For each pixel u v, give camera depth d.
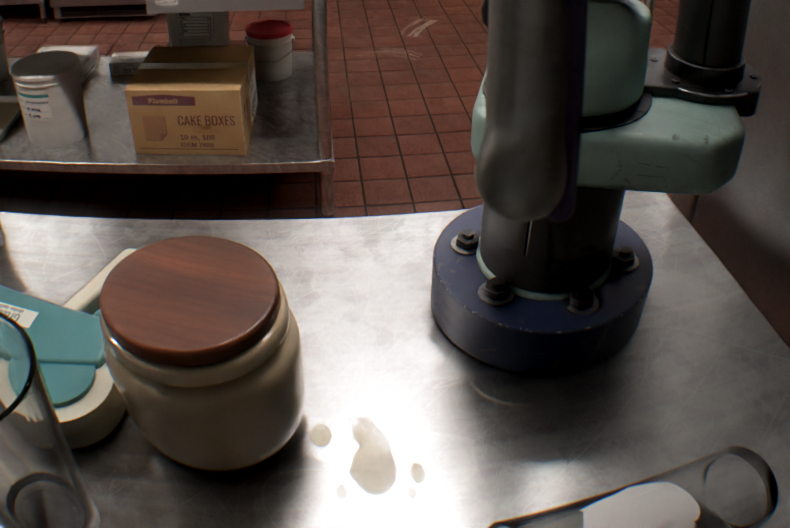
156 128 1.905
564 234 0.411
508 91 0.084
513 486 0.319
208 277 0.339
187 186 2.191
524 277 0.429
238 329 0.301
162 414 0.287
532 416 0.375
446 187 2.241
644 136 0.372
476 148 0.415
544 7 0.084
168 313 0.307
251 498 0.306
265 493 0.311
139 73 1.975
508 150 0.082
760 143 0.528
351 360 0.428
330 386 0.403
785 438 0.318
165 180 2.218
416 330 0.460
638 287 0.432
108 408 0.333
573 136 0.082
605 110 0.384
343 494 0.314
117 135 2.029
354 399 0.392
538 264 0.422
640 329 0.447
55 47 2.556
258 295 0.328
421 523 0.295
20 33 3.574
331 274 0.522
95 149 1.932
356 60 3.319
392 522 0.295
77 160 1.859
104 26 3.727
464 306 0.425
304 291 0.500
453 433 0.364
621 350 0.428
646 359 0.416
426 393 0.399
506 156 0.082
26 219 0.554
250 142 2.036
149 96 1.873
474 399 0.392
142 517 0.279
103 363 0.359
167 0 1.743
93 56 2.534
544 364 0.406
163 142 1.922
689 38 0.425
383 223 0.594
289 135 2.089
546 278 0.423
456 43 3.557
